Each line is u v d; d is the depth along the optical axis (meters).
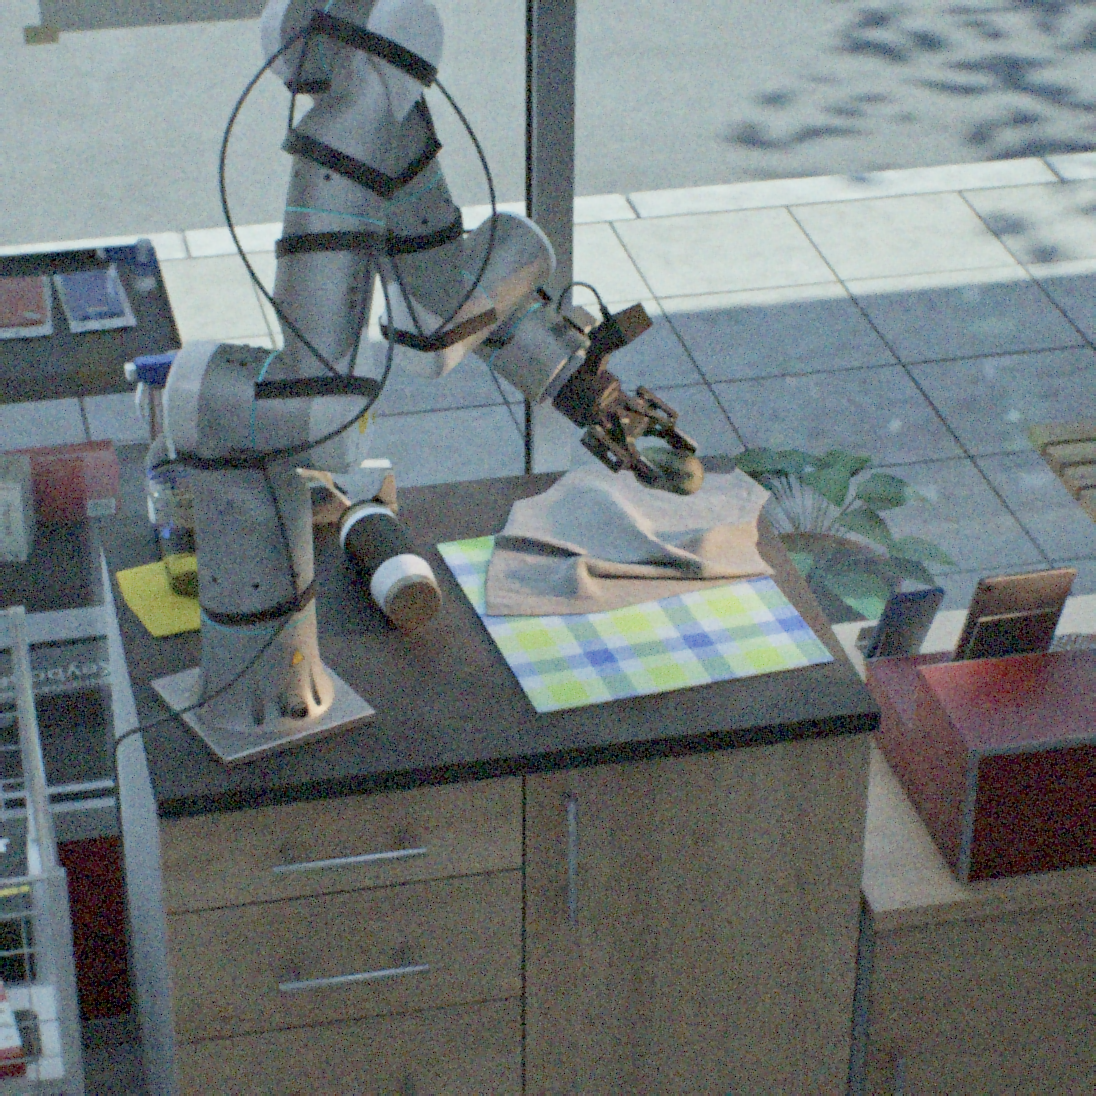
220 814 3.255
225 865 3.290
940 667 3.610
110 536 3.687
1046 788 3.511
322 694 3.325
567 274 3.810
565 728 3.327
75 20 3.529
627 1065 3.560
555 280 3.810
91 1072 4.199
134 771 3.559
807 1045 3.609
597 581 3.590
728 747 3.340
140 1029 4.081
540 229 3.770
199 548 3.225
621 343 3.455
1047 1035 3.722
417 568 3.488
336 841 3.307
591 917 3.439
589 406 3.510
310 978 3.346
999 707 3.535
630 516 3.684
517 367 3.519
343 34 3.115
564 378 3.520
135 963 4.021
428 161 3.271
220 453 3.141
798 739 3.357
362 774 3.248
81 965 4.170
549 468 3.943
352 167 3.096
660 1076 3.580
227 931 3.334
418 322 3.353
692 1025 3.553
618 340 3.455
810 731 3.355
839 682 3.412
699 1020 3.551
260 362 3.124
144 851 3.535
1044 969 3.667
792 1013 3.579
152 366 3.565
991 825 3.519
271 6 3.179
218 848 3.276
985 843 3.531
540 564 3.624
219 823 3.261
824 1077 3.640
